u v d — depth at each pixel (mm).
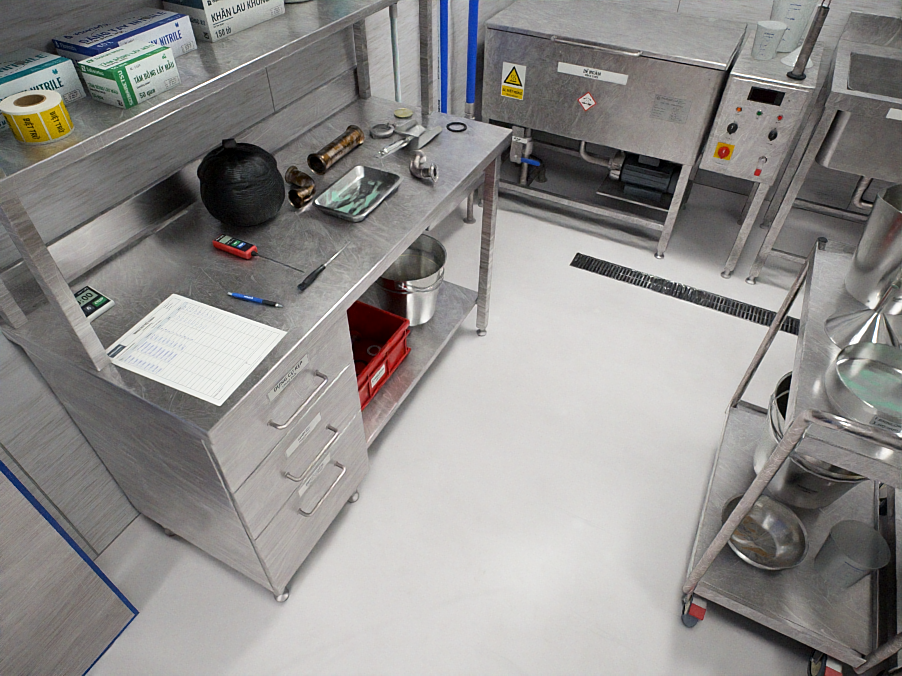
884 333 1247
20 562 1264
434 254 2248
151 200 1439
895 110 2086
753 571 1581
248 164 1376
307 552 1640
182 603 1703
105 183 1335
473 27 2429
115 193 1365
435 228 3014
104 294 1294
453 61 2608
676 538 1863
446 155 1760
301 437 1393
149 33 1145
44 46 1130
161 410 1073
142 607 1694
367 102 2020
